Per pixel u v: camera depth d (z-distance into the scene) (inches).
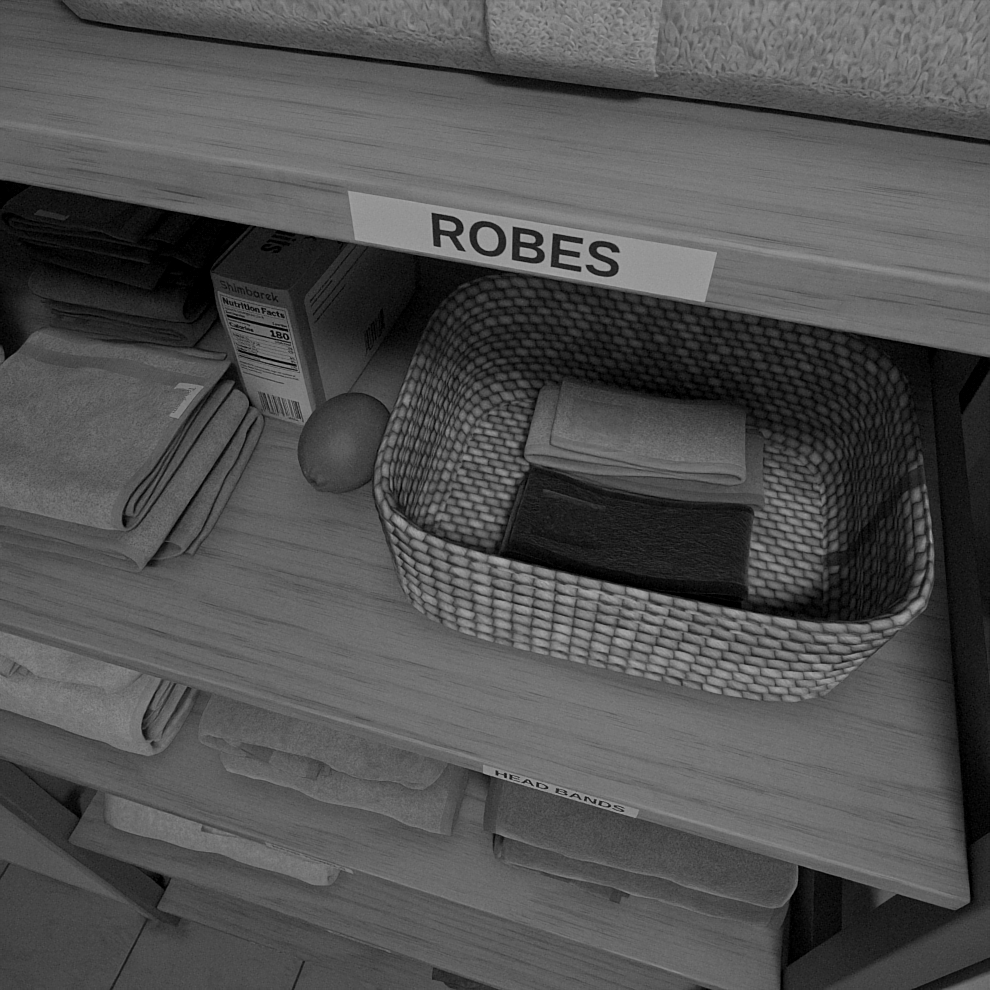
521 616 17.43
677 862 22.42
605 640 17.16
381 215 7.49
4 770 36.49
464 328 21.69
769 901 22.25
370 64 8.87
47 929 56.99
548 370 23.37
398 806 27.80
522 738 17.41
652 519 19.08
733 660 16.39
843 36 7.05
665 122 8.07
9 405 19.81
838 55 7.19
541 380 23.58
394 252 24.62
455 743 17.33
